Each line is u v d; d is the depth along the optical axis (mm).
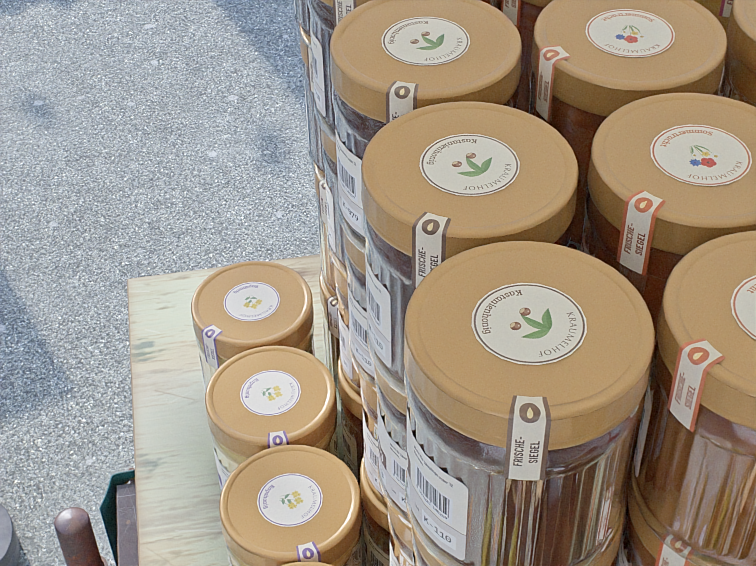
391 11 554
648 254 465
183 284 1002
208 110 3048
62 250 2686
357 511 720
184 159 2910
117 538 1191
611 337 409
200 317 836
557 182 467
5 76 3164
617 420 400
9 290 2598
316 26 613
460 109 501
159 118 3027
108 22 3342
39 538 2152
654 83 510
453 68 522
